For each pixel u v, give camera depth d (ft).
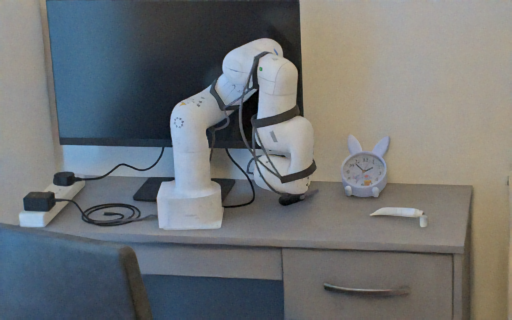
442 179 10.235
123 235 9.477
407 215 9.379
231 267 9.469
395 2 9.869
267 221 9.577
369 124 10.216
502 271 10.374
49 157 10.747
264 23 9.622
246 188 10.295
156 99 9.992
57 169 10.902
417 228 9.310
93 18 9.887
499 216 10.235
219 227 9.483
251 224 9.533
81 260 7.837
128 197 10.218
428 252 9.076
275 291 10.587
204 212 9.475
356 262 9.211
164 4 9.735
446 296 9.151
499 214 10.230
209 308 10.760
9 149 10.343
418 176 10.268
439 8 9.815
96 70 10.018
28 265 8.086
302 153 8.957
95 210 9.952
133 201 10.124
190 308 10.797
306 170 9.007
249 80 8.895
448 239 9.085
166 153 10.651
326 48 10.093
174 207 9.450
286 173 9.055
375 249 9.104
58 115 10.205
